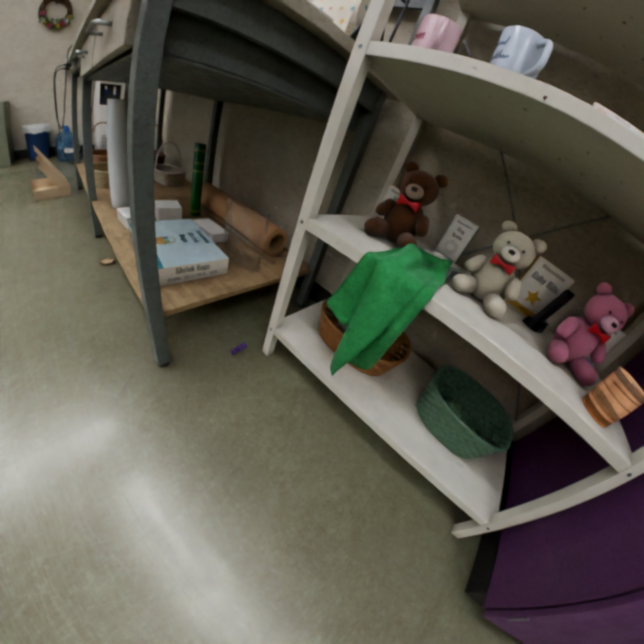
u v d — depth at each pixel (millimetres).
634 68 175
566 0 156
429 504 582
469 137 520
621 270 403
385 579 416
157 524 384
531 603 239
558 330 381
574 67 299
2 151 1258
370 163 769
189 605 294
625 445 257
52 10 849
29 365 490
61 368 530
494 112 307
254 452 571
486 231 616
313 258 950
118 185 832
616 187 244
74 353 577
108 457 438
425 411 621
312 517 493
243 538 420
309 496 528
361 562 438
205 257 702
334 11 410
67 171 1581
